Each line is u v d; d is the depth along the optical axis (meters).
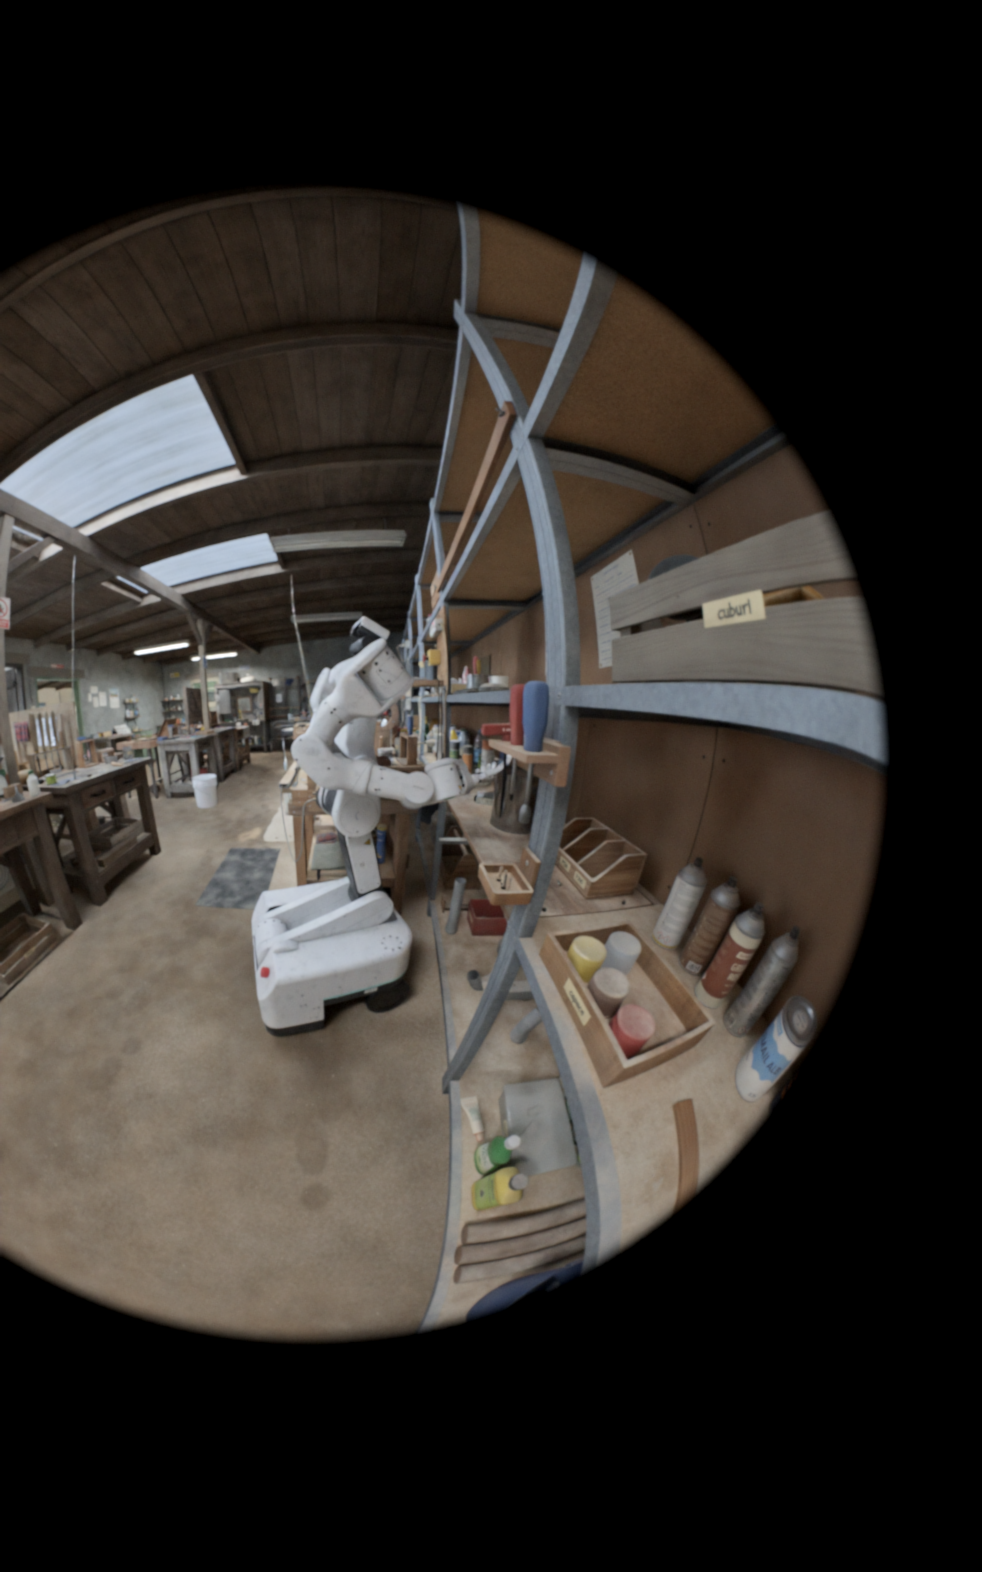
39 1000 0.834
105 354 0.448
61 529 1.440
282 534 2.583
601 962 0.284
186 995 1.038
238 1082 0.683
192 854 2.345
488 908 1.251
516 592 0.975
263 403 1.024
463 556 0.761
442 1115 0.518
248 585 3.776
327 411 1.121
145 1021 0.879
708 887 0.261
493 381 0.253
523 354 0.228
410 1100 0.591
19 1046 0.587
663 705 0.167
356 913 0.981
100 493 1.453
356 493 1.989
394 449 1.418
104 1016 0.858
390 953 0.869
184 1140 0.457
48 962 1.064
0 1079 0.416
